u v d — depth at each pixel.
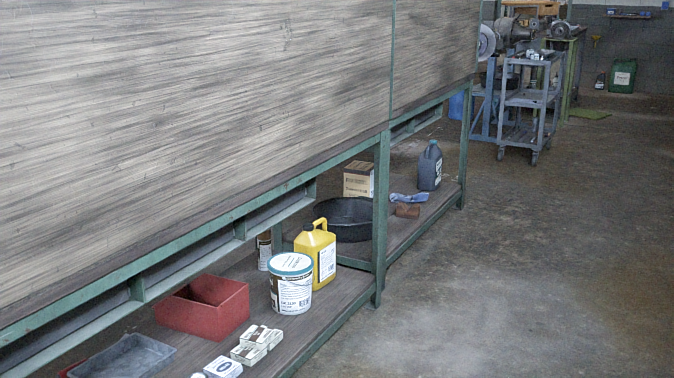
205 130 1.613
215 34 1.586
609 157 5.244
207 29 1.557
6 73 1.109
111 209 1.375
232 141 1.721
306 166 2.099
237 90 1.704
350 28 2.220
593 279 3.192
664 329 2.757
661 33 7.717
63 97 1.221
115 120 1.345
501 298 3.001
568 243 3.605
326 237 2.715
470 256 3.431
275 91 1.867
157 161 1.477
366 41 2.349
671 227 3.842
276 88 1.869
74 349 2.573
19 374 1.321
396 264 3.331
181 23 1.473
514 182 4.614
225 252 1.889
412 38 2.874
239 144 1.751
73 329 1.457
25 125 1.158
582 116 6.601
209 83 1.597
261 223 2.102
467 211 4.060
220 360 2.175
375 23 2.392
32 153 1.181
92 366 2.170
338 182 4.577
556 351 2.591
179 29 1.471
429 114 3.525
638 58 7.915
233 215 1.791
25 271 1.209
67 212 1.273
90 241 1.338
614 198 4.314
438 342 2.645
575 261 3.385
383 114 2.598
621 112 6.877
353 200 3.498
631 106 7.179
